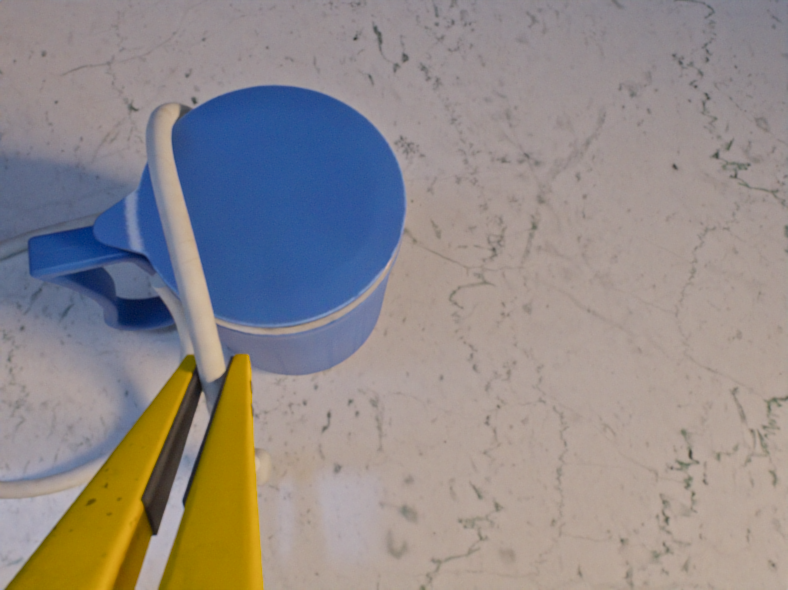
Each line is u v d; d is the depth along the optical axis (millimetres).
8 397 276
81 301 291
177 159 204
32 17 337
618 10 365
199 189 201
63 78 327
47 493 261
